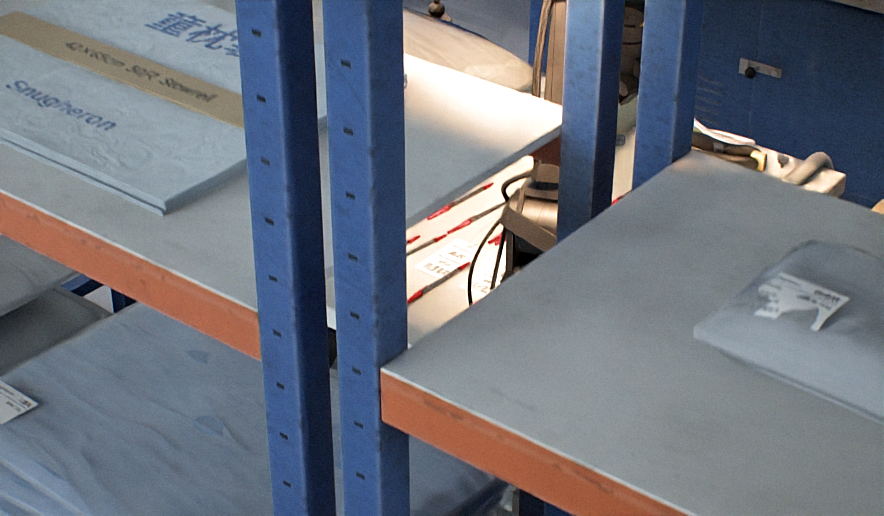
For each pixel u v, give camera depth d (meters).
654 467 1.068
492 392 1.138
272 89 1.102
